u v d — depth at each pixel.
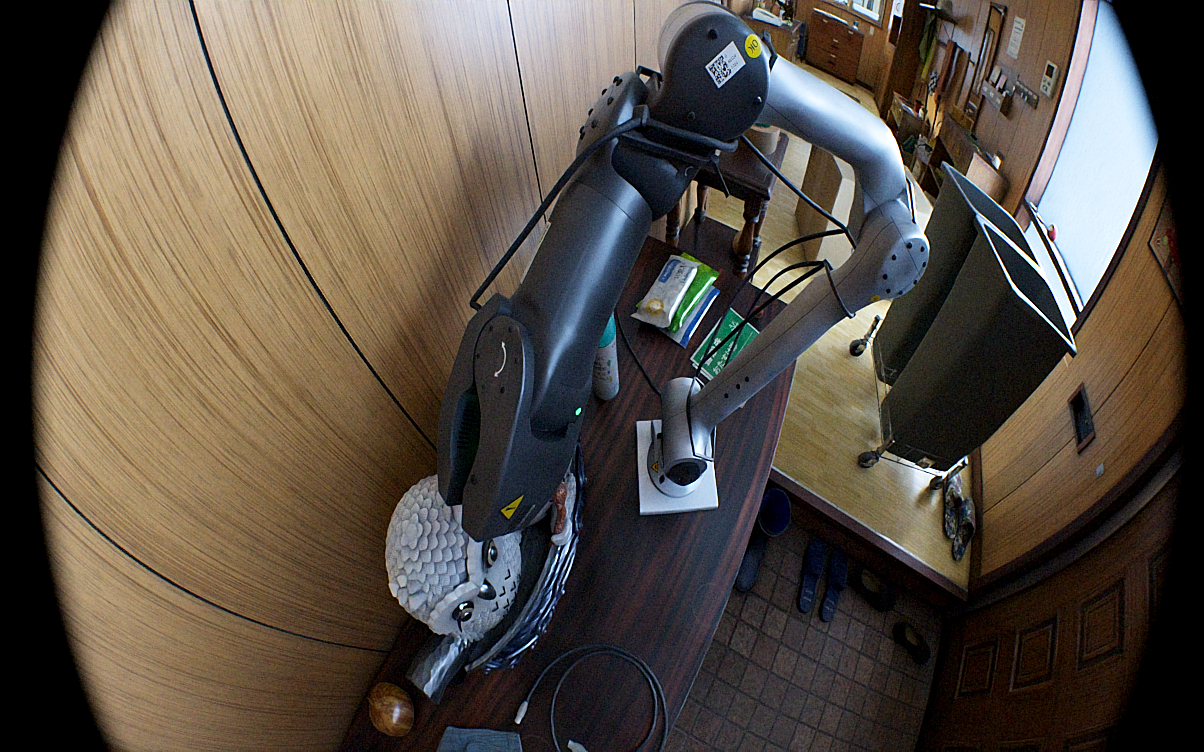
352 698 0.371
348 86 0.185
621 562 0.524
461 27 0.254
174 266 0.088
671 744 0.924
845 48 3.425
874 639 0.963
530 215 0.477
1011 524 0.610
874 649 0.943
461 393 0.203
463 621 0.286
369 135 0.225
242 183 0.130
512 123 0.376
